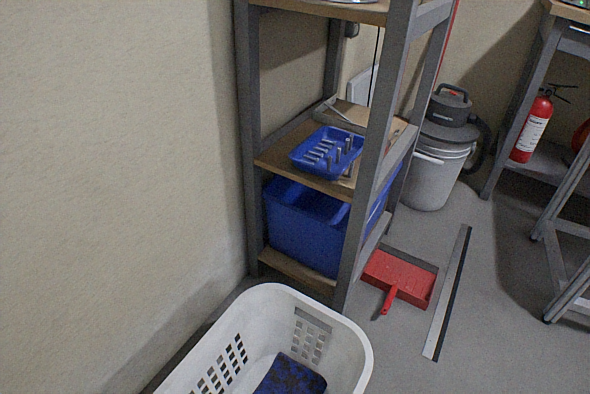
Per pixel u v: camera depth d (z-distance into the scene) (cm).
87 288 57.9
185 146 68.5
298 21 88.6
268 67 84.3
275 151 88.7
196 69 63.6
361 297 112.4
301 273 104.1
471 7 167.5
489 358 96.6
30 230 45.0
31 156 41.9
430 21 65.9
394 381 90.6
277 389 86.4
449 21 87.0
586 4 111.2
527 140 144.0
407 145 97.7
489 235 140.3
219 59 68.1
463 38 177.6
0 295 43.0
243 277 115.2
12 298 45.0
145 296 73.3
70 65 42.5
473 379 91.4
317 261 101.5
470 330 104.3
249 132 81.0
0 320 43.8
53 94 41.8
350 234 81.1
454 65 187.4
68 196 49.0
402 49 53.1
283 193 109.6
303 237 98.4
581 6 112.5
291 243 103.4
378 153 65.4
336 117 107.4
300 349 89.9
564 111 168.3
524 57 166.3
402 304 111.1
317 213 126.2
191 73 62.8
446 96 130.8
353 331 76.3
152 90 56.4
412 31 54.1
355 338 76.1
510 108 176.5
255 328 87.7
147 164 61.3
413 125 106.6
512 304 112.7
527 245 136.6
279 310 87.0
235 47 70.1
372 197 75.2
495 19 164.5
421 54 193.9
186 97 64.0
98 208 54.8
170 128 63.2
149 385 84.7
